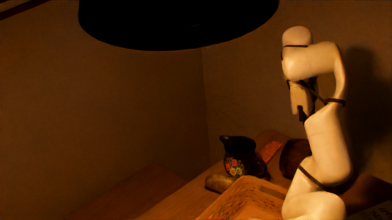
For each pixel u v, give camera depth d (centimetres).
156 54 251.5
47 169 232.7
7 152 218.0
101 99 239.5
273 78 246.1
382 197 191.8
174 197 198.6
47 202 238.1
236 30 103.9
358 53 212.5
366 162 231.0
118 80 242.2
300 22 224.4
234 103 269.1
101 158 249.8
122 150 256.4
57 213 243.4
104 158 250.9
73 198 246.6
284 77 171.0
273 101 251.6
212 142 292.2
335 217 147.2
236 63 257.3
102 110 241.7
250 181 189.2
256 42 244.1
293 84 172.3
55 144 231.4
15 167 222.4
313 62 157.4
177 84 265.9
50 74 219.5
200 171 296.9
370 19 203.4
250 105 262.4
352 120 227.0
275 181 201.3
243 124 270.9
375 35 204.7
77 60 225.5
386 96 212.0
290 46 161.1
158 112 263.6
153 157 270.8
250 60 250.8
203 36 102.1
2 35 201.6
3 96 209.4
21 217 231.8
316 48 158.1
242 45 250.3
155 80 256.0
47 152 230.1
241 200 190.5
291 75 158.5
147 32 102.0
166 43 102.0
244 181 188.9
